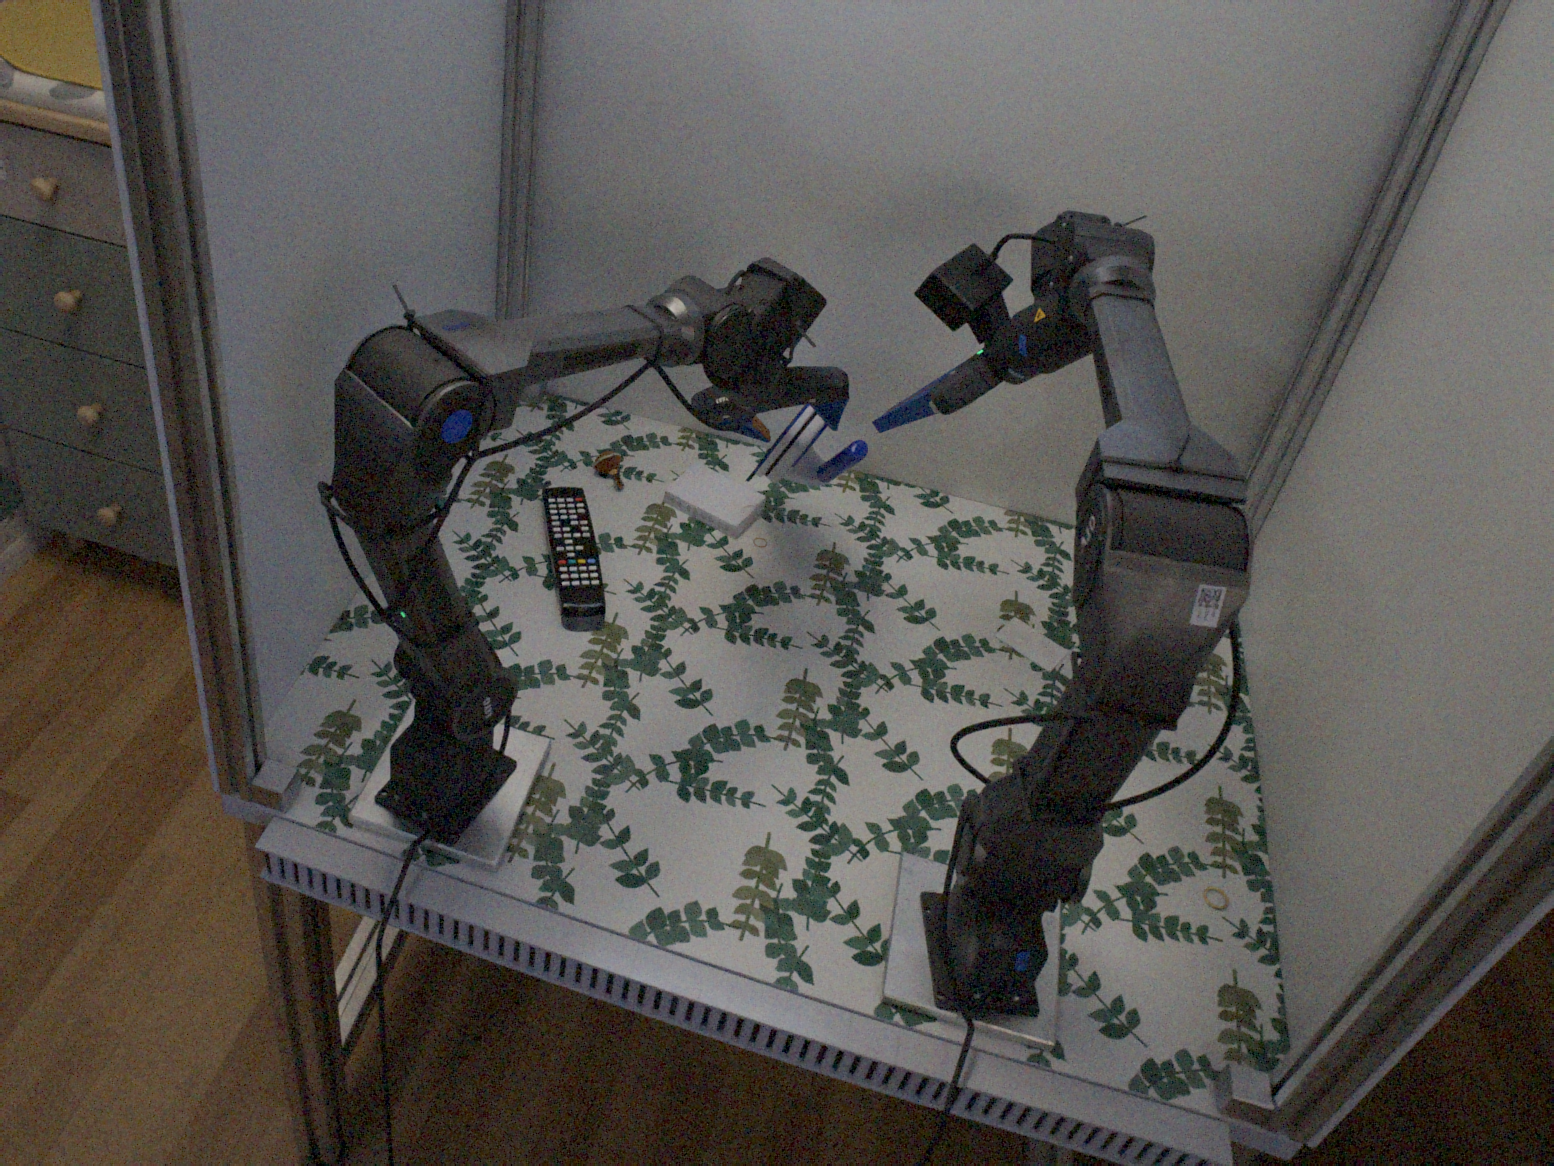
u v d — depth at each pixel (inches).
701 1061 61.50
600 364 33.47
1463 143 38.55
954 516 53.81
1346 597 39.82
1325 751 38.31
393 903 36.57
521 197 52.22
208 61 29.25
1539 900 25.83
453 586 33.74
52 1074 57.99
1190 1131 32.94
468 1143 57.35
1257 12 40.93
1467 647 31.19
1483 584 31.18
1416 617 34.50
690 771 41.76
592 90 49.90
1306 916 36.34
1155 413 29.15
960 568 51.11
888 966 36.08
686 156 50.16
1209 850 40.60
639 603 47.97
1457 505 33.67
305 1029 47.98
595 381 57.72
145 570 86.20
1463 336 35.70
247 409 35.23
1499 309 33.79
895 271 50.05
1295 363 46.96
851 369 53.12
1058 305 36.87
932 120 46.34
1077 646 47.98
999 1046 34.68
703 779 41.54
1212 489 27.42
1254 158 43.48
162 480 76.48
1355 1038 29.87
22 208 68.05
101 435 76.10
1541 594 28.42
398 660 37.53
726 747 42.70
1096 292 33.30
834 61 46.28
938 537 52.59
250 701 37.66
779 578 49.75
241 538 34.19
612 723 43.14
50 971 62.31
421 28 40.63
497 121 50.00
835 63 46.31
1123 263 33.57
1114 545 26.84
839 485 54.93
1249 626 48.36
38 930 64.09
